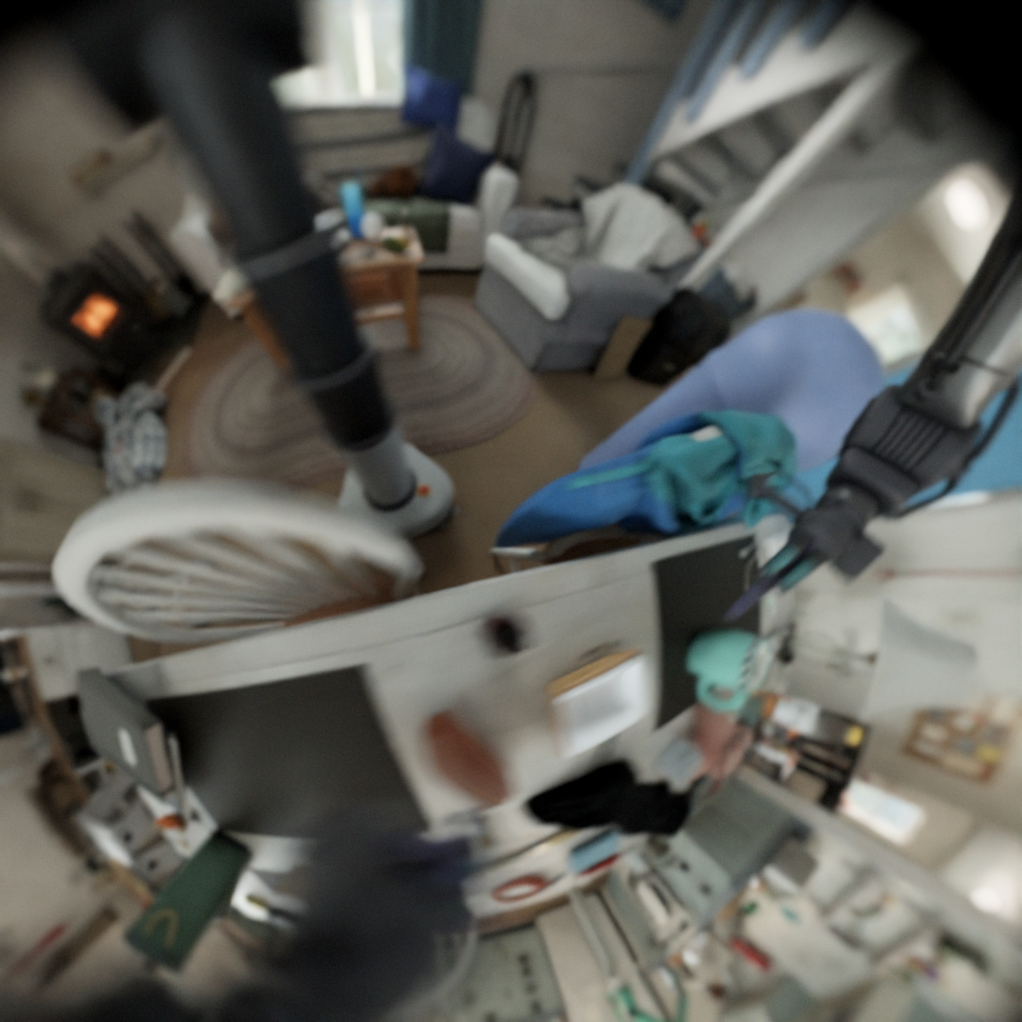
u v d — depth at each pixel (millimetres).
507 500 991
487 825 244
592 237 413
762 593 105
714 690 285
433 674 228
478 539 984
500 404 965
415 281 523
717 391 292
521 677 238
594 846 252
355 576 311
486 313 898
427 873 55
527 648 155
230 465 830
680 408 415
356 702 219
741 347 198
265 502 120
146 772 125
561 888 275
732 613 121
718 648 210
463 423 951
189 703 193
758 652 184
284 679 210
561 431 1009
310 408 867
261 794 207
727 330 476
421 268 873
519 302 702
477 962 828
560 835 250
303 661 214
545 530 343
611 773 239
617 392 1045
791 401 161
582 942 777
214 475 820
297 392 852
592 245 452
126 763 120
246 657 206
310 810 215
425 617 226
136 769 123
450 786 155
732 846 392
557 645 241
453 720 211
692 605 263
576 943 785
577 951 714
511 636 173
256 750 206
